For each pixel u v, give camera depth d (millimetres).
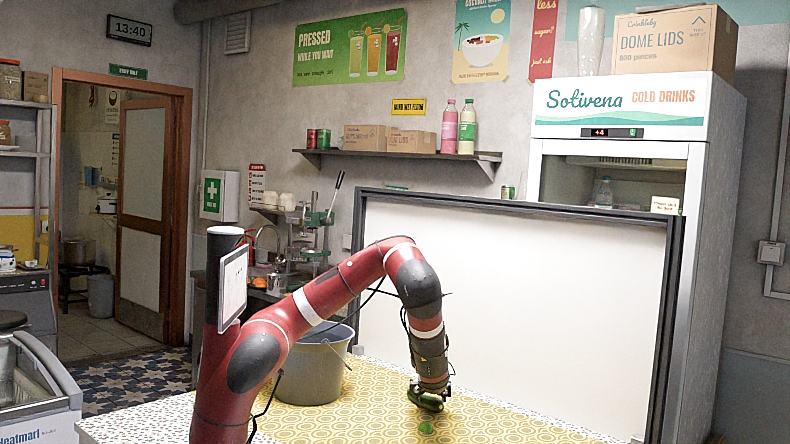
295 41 4024
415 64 3350
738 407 2307
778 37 2196
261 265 4058
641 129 1931
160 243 4961
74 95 6528
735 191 2221
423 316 1419
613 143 1995
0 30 3700
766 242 2210
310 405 1954
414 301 1393
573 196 2434
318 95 3883
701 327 2004
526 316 2049
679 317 1865
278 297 3179
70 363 4326
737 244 2306
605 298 1866
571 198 2420
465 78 3131
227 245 1308
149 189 5081
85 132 6321
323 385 1958
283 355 1383
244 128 4424
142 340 5008
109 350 4686
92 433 1651
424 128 3317
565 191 2370
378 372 2337
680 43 1921
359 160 3650
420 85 3330
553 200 2294
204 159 4777
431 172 3291
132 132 5273
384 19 3494
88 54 4135
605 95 2009
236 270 1349
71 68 4059
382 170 3528
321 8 3851
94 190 6187
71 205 6607
